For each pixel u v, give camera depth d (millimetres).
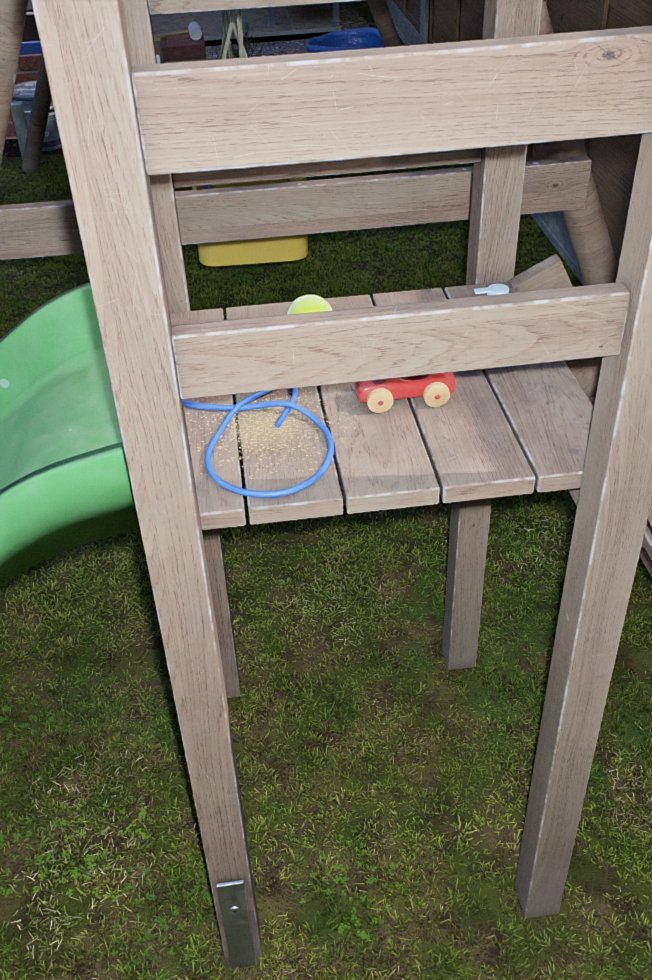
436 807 1795
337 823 1782
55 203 1665
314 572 2301
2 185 4279
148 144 785
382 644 2117
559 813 1447
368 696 2007
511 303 922
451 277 3446
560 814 1450
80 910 1672
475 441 1172
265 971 1581
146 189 791
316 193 1702
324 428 1191
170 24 6402
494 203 1414
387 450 1164
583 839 1742
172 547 1028
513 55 780
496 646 2101
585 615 1182
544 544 2348
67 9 702
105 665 2098
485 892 1671
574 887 1672
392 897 1669
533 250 3608
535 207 1773
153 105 767
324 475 1130
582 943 1599
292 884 1694
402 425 1204
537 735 1918
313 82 772
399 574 2286
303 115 787
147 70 756
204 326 907
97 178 778
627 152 2950
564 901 1655
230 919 1492
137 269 830
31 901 1688
